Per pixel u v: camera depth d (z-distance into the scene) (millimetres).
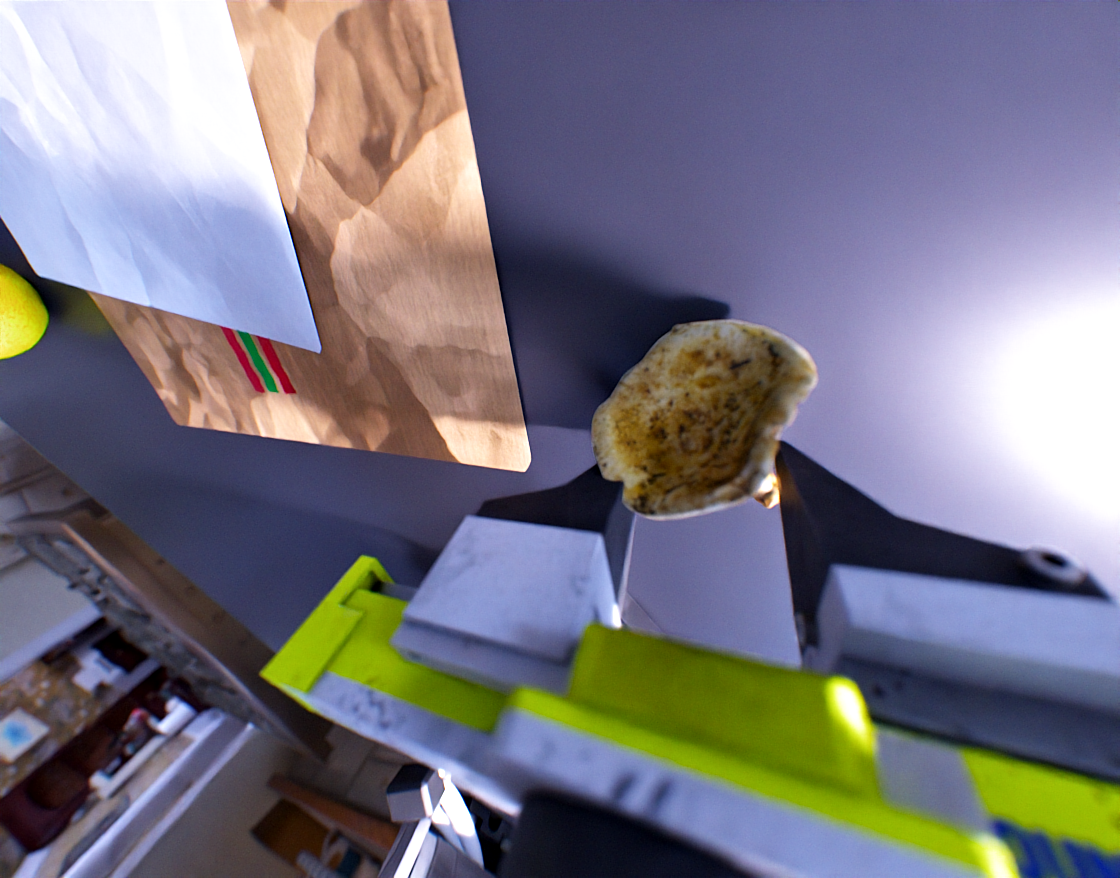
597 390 143
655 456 111
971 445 107
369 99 120
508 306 140
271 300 182
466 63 107
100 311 255
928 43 76
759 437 87
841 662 63
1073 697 53
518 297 137
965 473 111
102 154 176
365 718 72
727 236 104
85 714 4473
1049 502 107
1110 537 106
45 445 474
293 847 1425
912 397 107
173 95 146
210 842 1731
